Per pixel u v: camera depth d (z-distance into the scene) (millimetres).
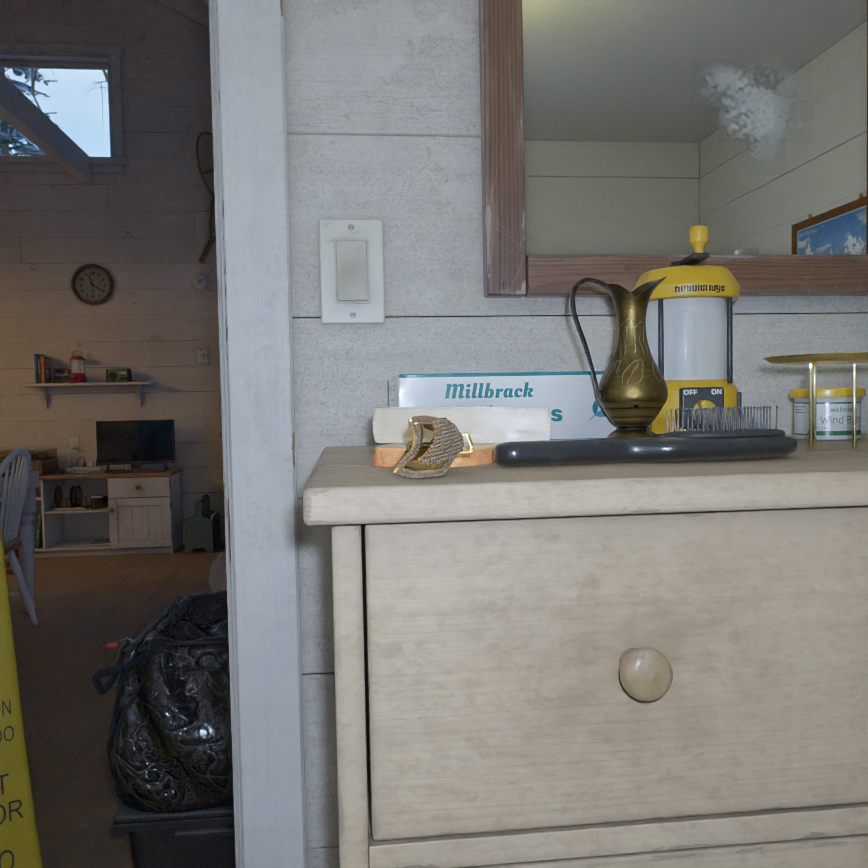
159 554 5943
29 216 6139
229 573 929
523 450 562
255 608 880
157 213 6240
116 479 5887
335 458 691
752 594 514
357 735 490
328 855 919
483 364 914
